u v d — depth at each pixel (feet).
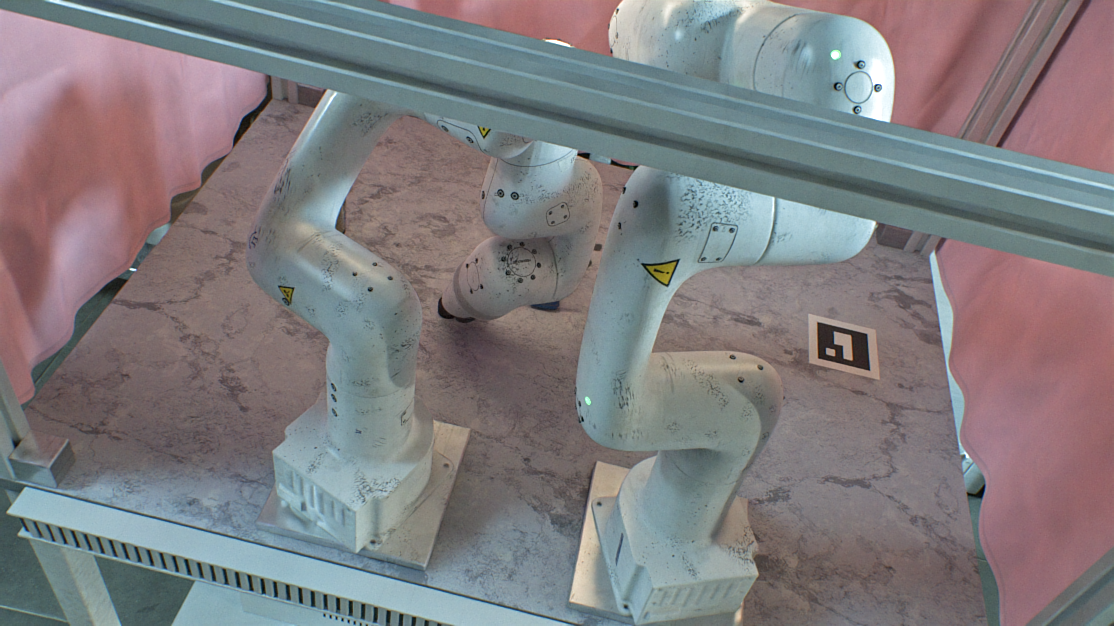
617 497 2.944
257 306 3.621
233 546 2.918
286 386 3.372
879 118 1.917
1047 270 3.410
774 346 3.904
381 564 2.940
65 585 3.511
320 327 2.518
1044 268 3.426
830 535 3.278
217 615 4.982
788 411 3.658
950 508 3.444
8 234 2.901
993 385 3.543
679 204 1.895
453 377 3.520
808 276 4.261
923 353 4.013
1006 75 3.810
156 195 3.738
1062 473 2.963
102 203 3.376
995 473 3.491
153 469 3.055
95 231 3.407
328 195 2.628
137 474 3.033
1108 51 3.384
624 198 1.998
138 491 2.991
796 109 1.653
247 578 2.908
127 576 5.834
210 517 2.965
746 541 2.867
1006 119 3.940
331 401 2.726
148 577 5.850
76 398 3.202
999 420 3.472
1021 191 1.577
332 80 1.683
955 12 3.825
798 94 1.914
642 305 2.028
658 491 2.754
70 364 3.298
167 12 1.687
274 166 4.231
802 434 3.586
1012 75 3.805
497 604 2.915
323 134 2.550
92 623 3.714
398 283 2.482
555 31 4.237
